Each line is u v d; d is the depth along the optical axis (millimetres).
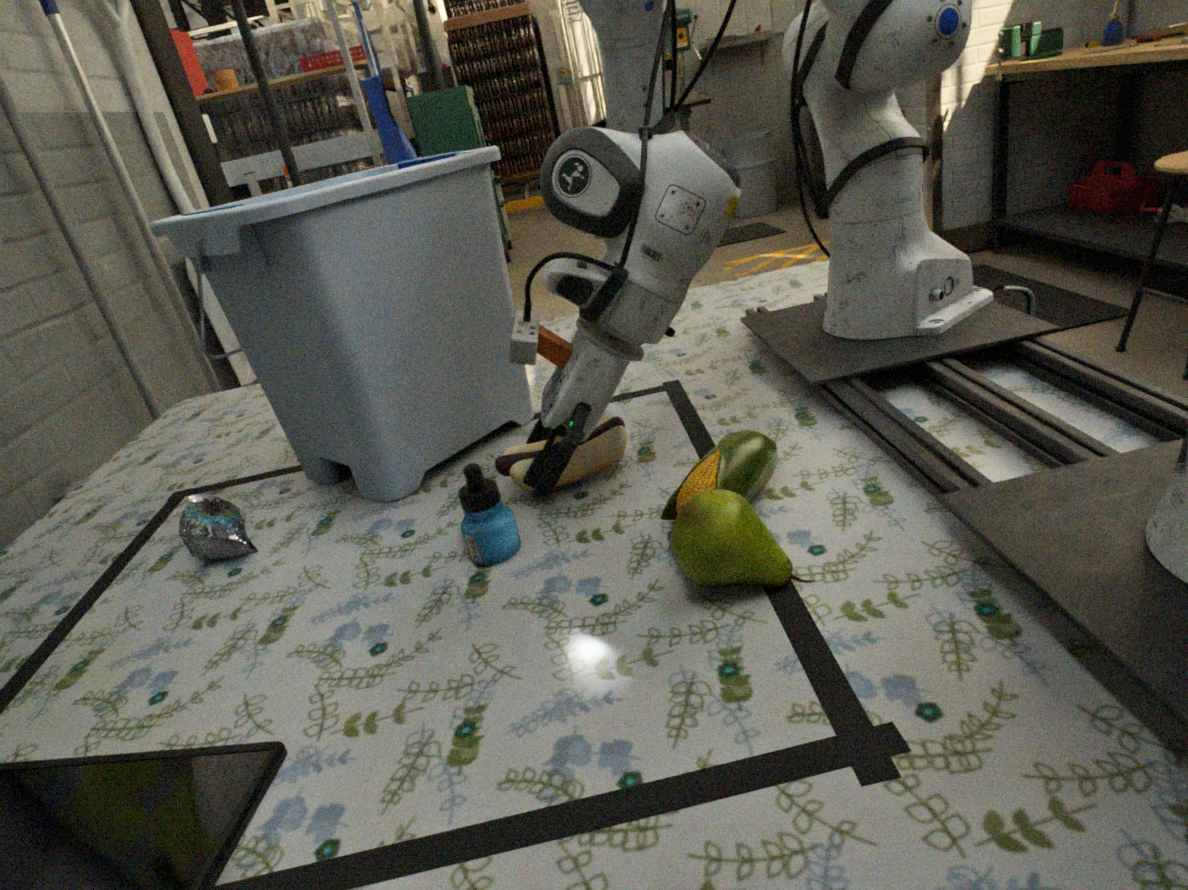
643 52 731
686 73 5992
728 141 5896
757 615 551
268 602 698
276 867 430
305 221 702
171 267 1940
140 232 1827
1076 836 358
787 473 731
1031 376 821
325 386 791
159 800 484
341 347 756
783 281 1370
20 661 686
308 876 420
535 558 679
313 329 747
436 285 831
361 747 505
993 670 461
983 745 414
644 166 629
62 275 1506
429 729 509
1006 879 347
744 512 560
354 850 431
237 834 451
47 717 601
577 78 14075
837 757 426
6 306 1336
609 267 660
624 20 708
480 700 525
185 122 2145
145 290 1797
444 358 857
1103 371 735
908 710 446
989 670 462
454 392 876
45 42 1601
